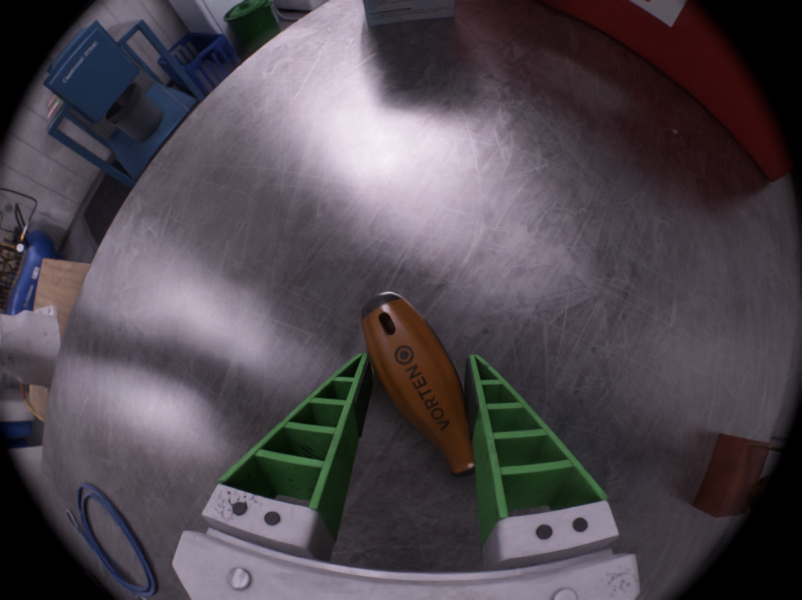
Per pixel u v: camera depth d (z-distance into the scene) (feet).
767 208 0.454
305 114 0.634
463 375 0.488
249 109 0.665
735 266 0.450
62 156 3.241
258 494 0.269
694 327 0.445
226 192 0.612
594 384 0.457
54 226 3.807
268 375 0.519
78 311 0.617
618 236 0.504
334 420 0.364
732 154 0.506
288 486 0.286
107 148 4.268
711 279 0.457
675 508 0.360
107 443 0.521
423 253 0.536
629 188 0.521
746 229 0.459
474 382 0.389
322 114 0.628
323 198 0.578
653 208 0.506
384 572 0.178
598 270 0.496
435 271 0.527
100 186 4.400
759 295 0.420
